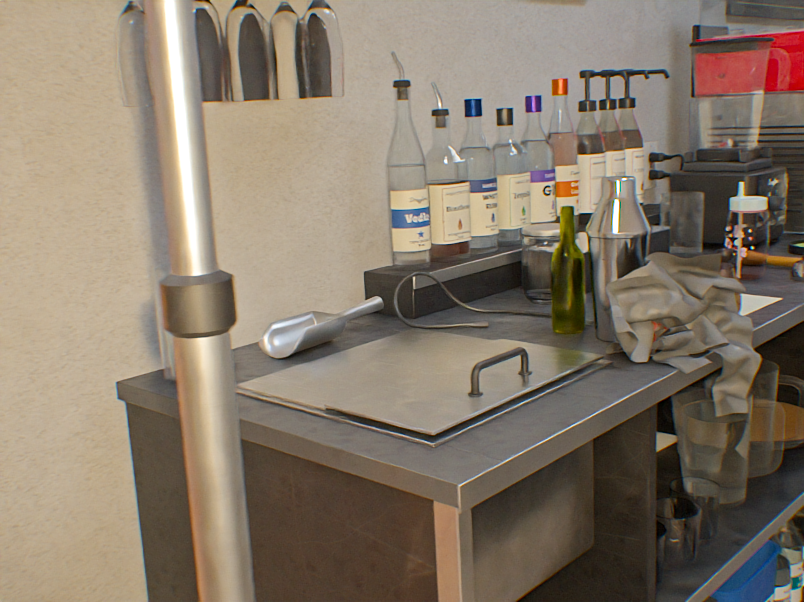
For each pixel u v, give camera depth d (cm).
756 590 162.0
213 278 58.6
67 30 117.7
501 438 97.8
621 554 130.6
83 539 127.2
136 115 126.1
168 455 122.3
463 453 94.2
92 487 127.3
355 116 156.5
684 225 205.6
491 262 166.1
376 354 129.6
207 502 61.5
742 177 195.0
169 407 117.9
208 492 61.3
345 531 100.8
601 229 128.7
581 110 194.2
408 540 94.3
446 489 88.0
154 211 129.8
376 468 94.0
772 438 193.2
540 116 196.5
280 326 137.6
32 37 114.5
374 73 158.7
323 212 153.4
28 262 117.1
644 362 122.2
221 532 61.9
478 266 163.4
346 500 99.7
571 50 202.5
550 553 118.3
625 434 126.4
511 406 106.4
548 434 98.2
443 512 90.1
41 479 121.6
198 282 58.0
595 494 131.6
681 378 119.5
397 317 154.6
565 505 119.8
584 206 196.2
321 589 105.7
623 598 131.9
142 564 134.7
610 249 128.6
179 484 121.8
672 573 143.9
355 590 101.6
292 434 102.2
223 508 61.7
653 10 227.0
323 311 155.9
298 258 150.5
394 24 161.0
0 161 113.2
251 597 64.4
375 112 159.9
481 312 155.1
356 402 107.7
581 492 122.5
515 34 186.9
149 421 123.8
